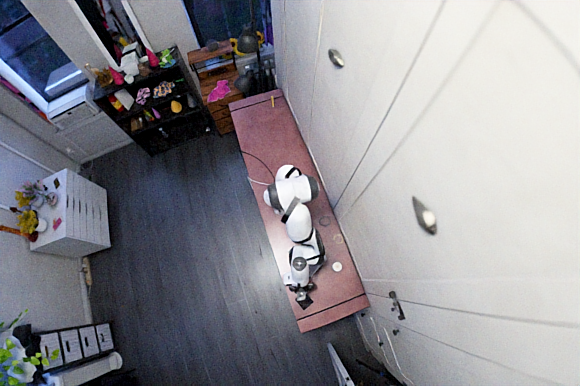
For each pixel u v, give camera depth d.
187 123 2.681
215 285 2.156
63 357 1.265
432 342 0.738
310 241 1.047
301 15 0.993
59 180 1.756
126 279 2.146
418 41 0.430
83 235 1.803
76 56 1.498
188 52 1.899
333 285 1.461
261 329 2.025
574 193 0.233
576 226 0.237
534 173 0.291
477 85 0.347
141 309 2.051
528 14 0.216
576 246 0.240
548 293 0.290
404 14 0.433
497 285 0.408
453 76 0.389
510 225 0.360
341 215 1.459
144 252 2.247
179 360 1.902
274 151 1.778
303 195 0.953
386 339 1.276
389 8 0.474
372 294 1.314
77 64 1.559
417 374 0.950
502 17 0.254
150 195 2.457
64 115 1.849
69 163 2.384
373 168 0.848
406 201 0.709
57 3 1.097
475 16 0.289
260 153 1.772
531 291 0.325
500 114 0.323
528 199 0.312
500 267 0.400
